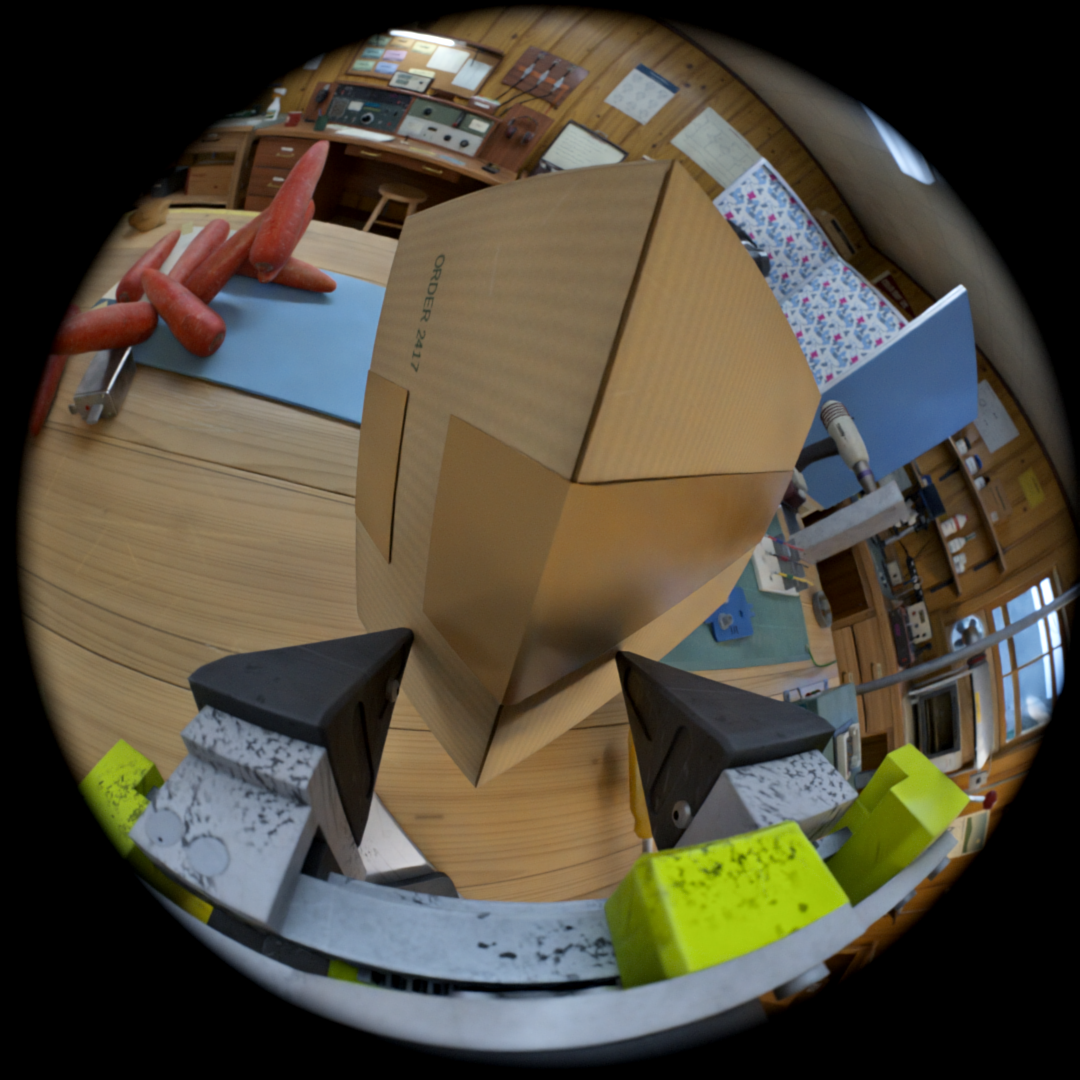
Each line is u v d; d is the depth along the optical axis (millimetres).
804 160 1190
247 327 227
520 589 61
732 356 65
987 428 1025
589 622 76
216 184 839
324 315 278
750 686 396
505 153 1394
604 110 1185
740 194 1083
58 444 93
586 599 69
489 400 60
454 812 190
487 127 1147
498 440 59
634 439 55
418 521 84
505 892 176
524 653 65
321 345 265
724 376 66
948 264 758
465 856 178
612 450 53
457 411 67
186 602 151
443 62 776
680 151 1404
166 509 157
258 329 233
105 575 115
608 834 232
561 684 89
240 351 218
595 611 75
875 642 1157
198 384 192
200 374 191
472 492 66
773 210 1118
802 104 625
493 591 66
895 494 451
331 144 914
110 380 118
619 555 69
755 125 1071
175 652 136
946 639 1168
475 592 71
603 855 221
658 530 76
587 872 209
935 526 1370
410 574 92
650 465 63
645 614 102
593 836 226
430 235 67
